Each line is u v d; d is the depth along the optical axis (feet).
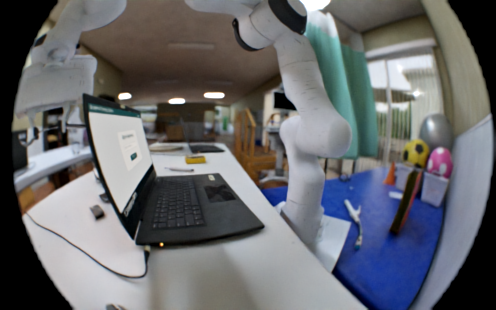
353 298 0.294
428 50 2.460
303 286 0.440
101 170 0.458
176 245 0.658
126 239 0.563
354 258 1.265
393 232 1.460
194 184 1.448
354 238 1.648
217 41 10.256
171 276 0.440
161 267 0.474
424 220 1.308
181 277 0.452
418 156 2.379
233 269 0.558
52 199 0.385
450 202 0.908
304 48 1.036
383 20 4.178
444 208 1.297
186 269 0.508
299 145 1.316
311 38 5.208
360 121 6.646
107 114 0.602
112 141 0.636
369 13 4.262
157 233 0.657
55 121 3.091
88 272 0.188
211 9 0.768
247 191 1.501
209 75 19.269
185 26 7.577
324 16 5.641
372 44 5.877
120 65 10.906
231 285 0.459
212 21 7.460
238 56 13.366
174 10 5.628
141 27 6.231
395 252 1.045
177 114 25.946
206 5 0.706
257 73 18.467
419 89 3.621
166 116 25.542
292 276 0.509
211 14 6.693
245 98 33.431
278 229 0.897
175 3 5.031
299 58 1.056
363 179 4.184
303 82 1.099
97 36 4.629
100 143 0.492
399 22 3.381
